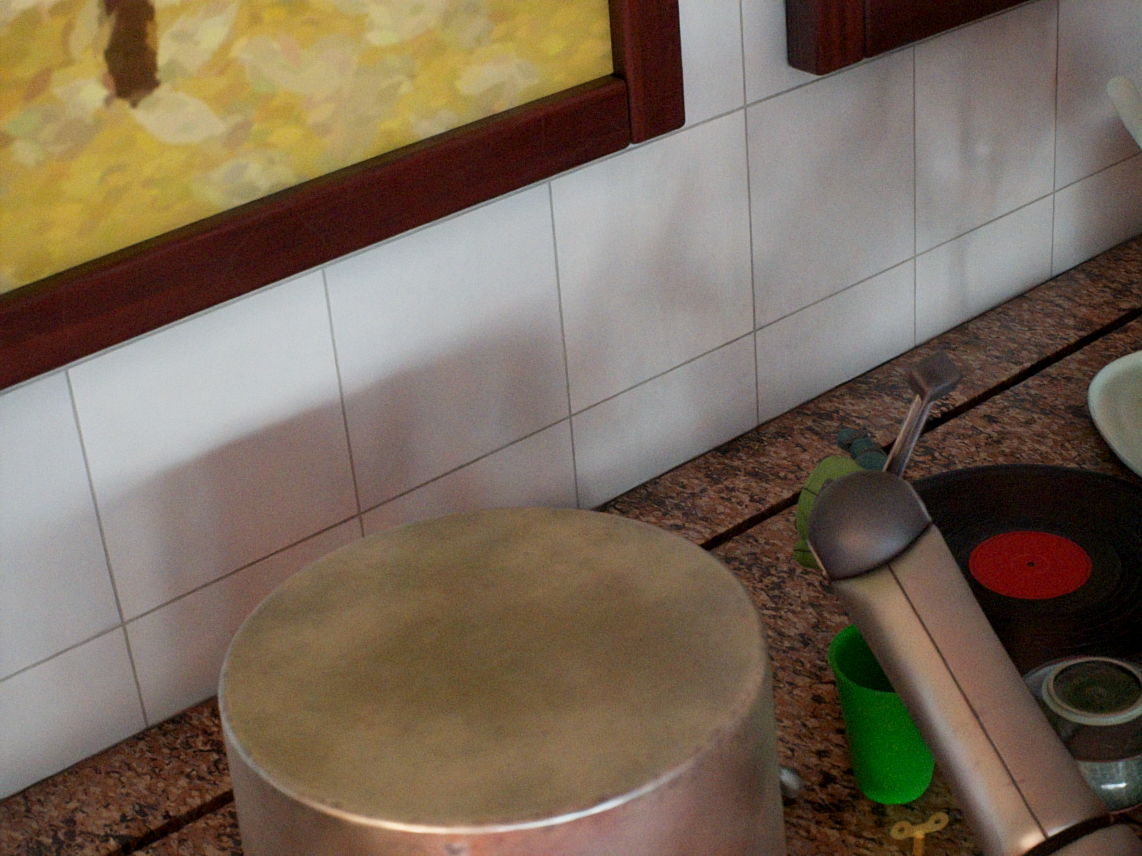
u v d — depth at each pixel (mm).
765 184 1634
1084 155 1908
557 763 1012
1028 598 1469
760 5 1561
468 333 1486
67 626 1344
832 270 1724
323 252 1326
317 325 1394
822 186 1680
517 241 1485
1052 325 1850
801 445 1694
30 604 1319
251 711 1072
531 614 1132
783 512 1606
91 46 1184
